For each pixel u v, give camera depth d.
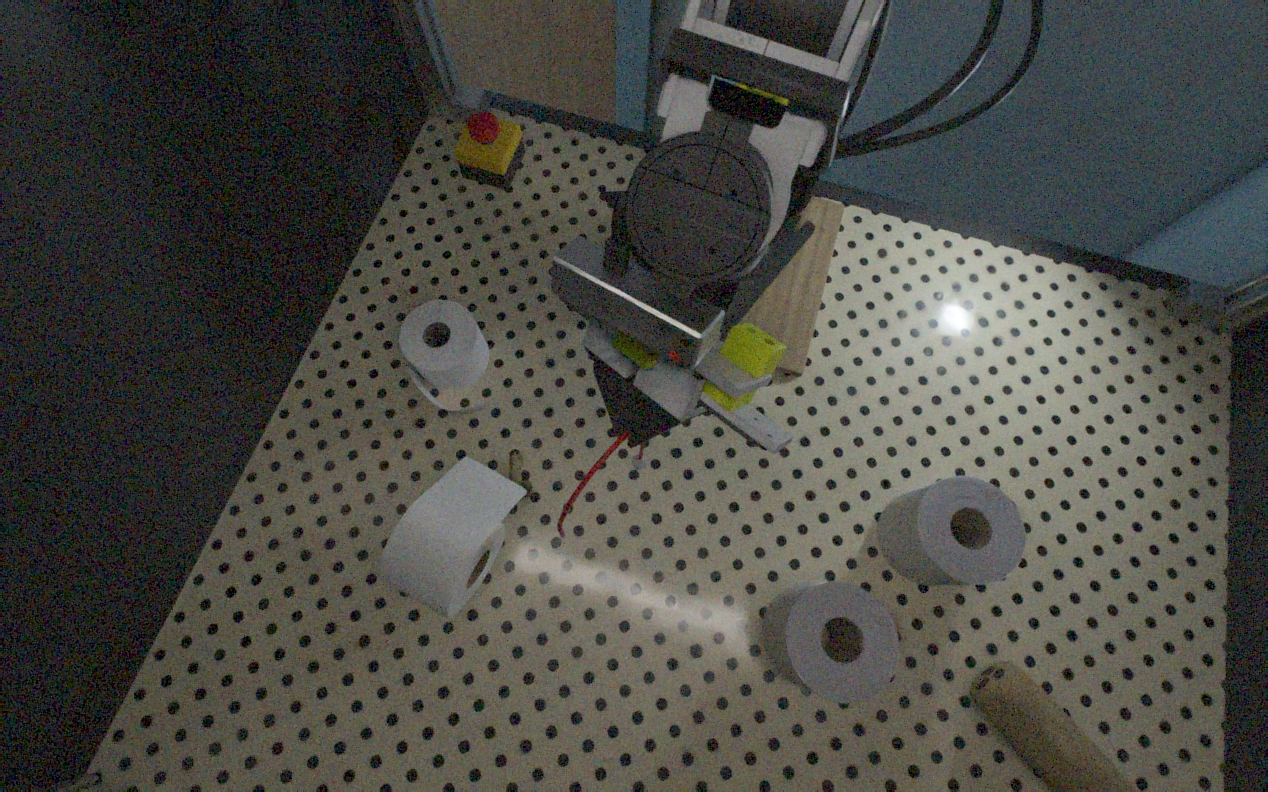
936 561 0.595
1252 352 0.740
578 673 0.654
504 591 0.680
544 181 0.847
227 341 0.633
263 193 0.620
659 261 0.270
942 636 0.667
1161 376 0.760
